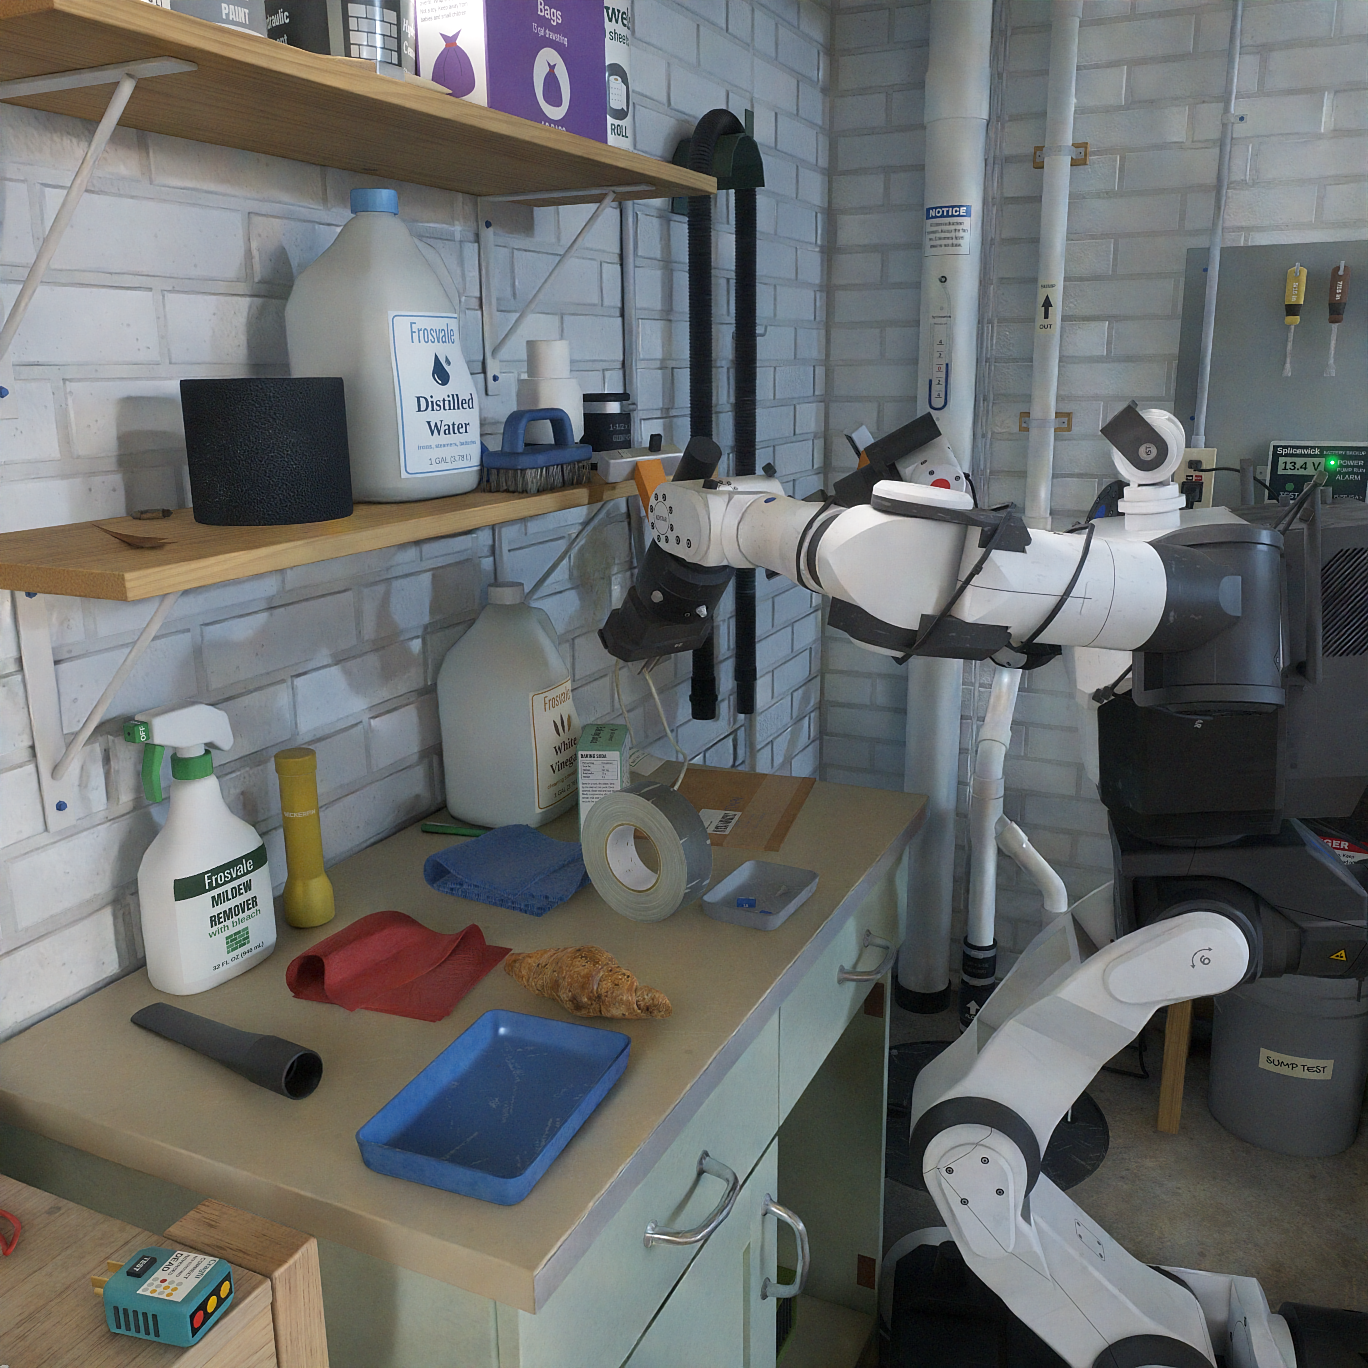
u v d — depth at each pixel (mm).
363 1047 1004
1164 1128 2352
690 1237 947
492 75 1167
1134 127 2328
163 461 1124
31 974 1045
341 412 1038
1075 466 2510
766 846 1400
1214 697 990
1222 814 1203
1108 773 1235
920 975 2775
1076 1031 1323
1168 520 1218
